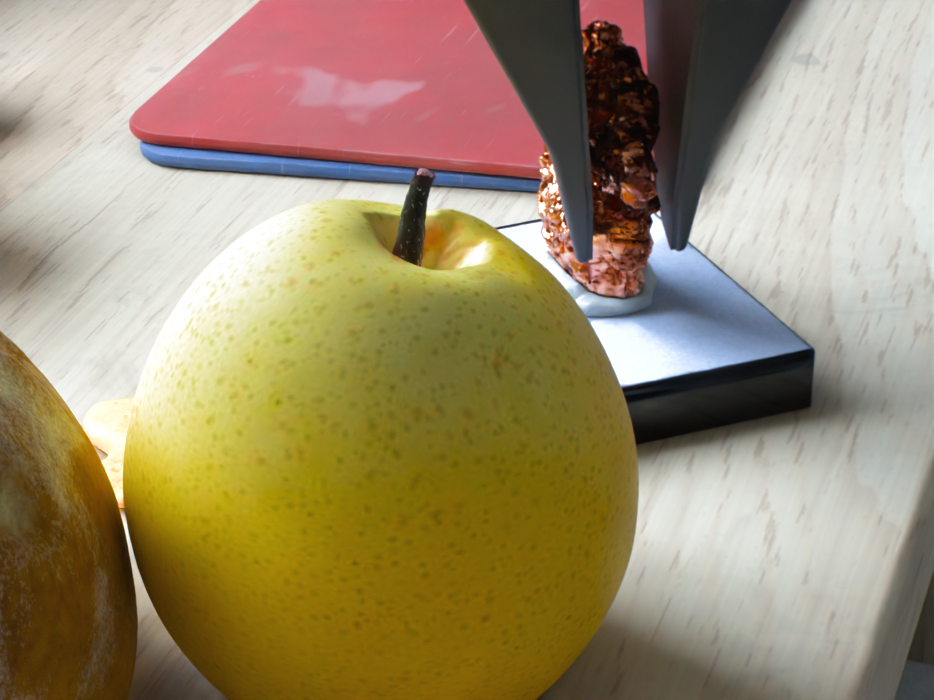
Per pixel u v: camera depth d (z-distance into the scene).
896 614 0.405
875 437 0.450
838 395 0.466
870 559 0.413
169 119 0.601
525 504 0.341
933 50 0.625
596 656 0.394
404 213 0.356
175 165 0.592
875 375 0.472
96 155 0.605
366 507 0.337
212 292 0.355
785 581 0.409
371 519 0.337
